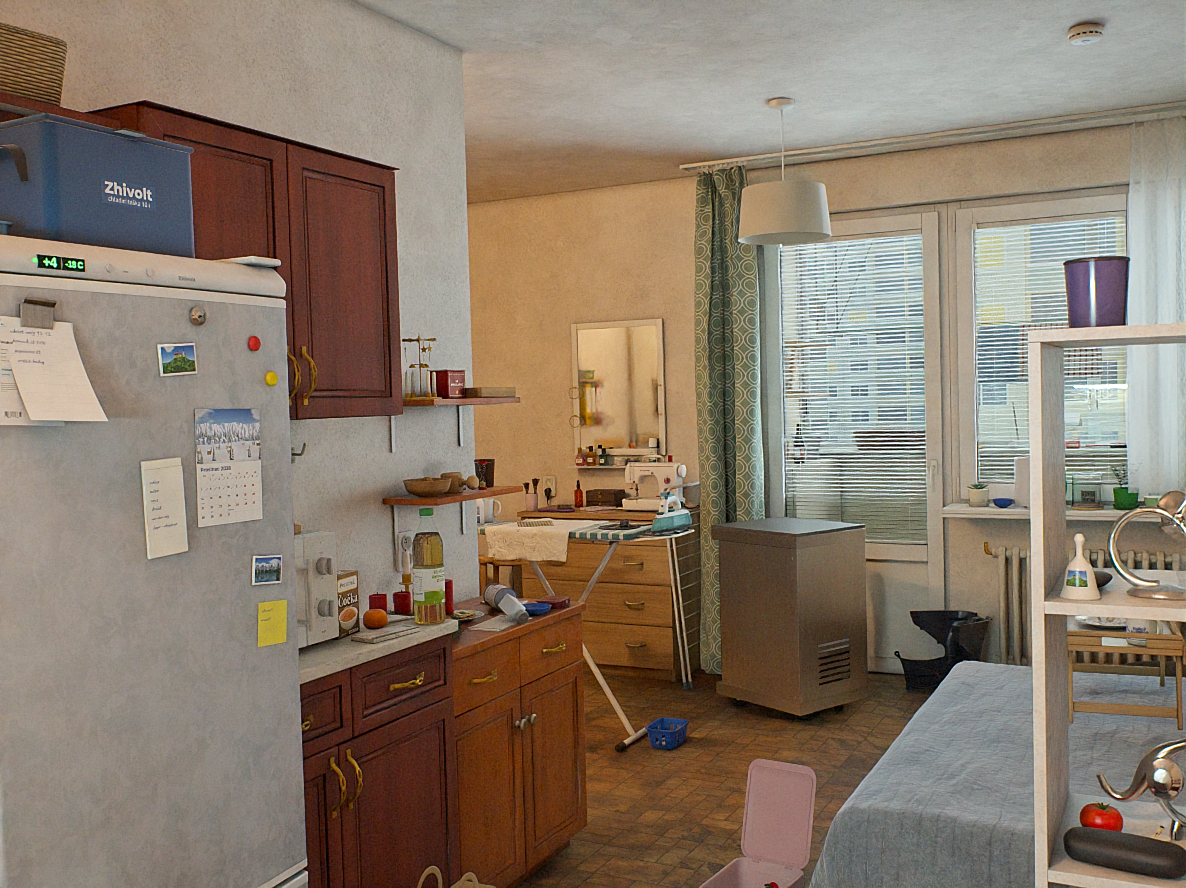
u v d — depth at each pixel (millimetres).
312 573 2577
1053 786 1643
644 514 5837
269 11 3000
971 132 5228
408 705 2739
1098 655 5175
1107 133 5182
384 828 2663
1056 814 1678
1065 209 5349
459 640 3124
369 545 3351
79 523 1644
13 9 2340
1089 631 3127
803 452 6009
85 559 1652
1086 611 1528
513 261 6636
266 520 1984
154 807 1755
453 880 2900
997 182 5407
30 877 1575
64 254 1643
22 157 1767
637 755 4633
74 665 1636
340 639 2693
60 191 1767
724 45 3824
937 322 5638
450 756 2893
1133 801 1813
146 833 1741
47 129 1755
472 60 3912
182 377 1811
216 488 1872
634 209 6270
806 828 3049
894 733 4829
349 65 3288
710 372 5661
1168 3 3520
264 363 1984
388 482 3433
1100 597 1559
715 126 4978
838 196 5755
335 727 2509
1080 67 4207
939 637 5529
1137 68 4241
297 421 3083
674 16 3517
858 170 5703
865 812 2521
